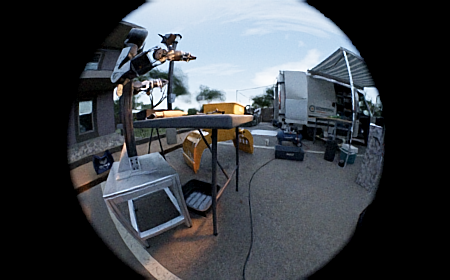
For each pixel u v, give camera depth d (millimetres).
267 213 697
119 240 244
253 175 1300
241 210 759
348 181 739
